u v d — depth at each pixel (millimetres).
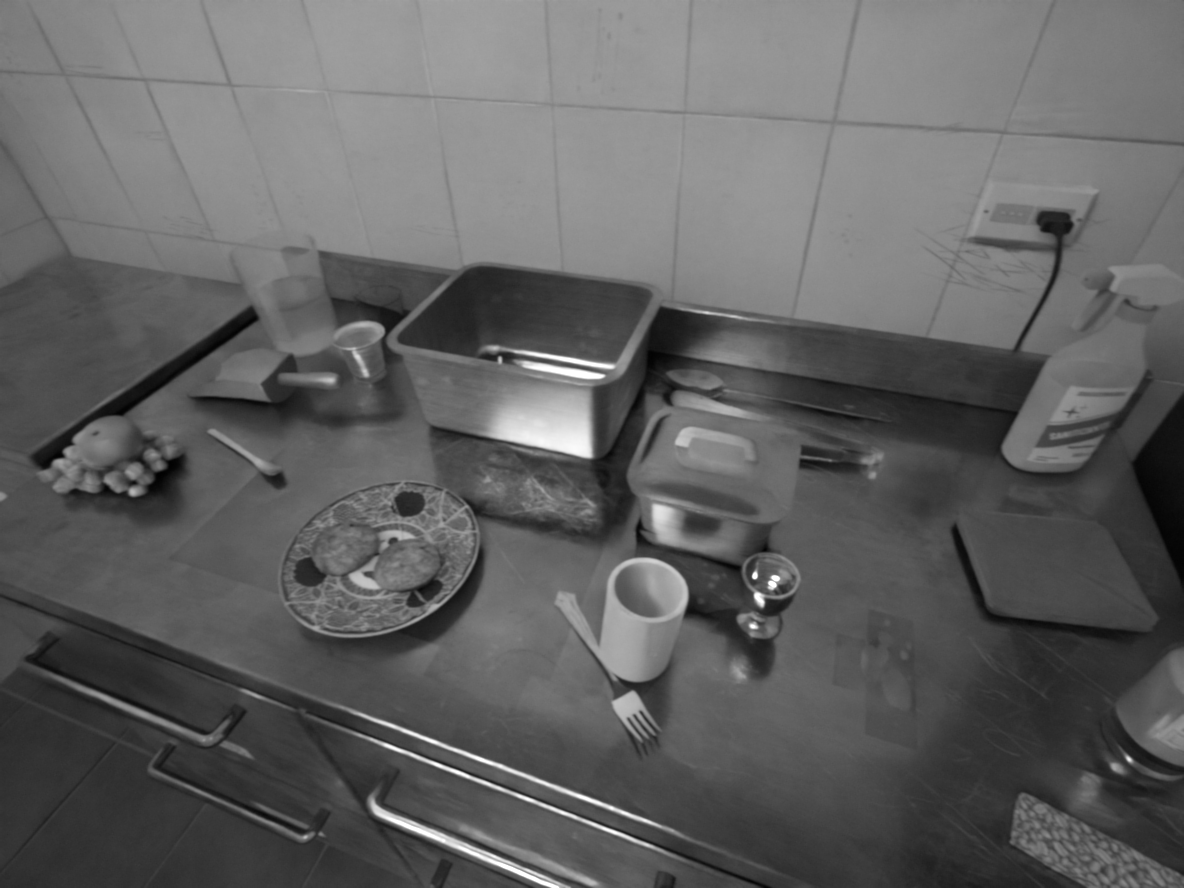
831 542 740
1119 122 730
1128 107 719
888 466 833
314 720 662
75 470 812
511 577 715
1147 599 671
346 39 972
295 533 773
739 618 660
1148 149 736
